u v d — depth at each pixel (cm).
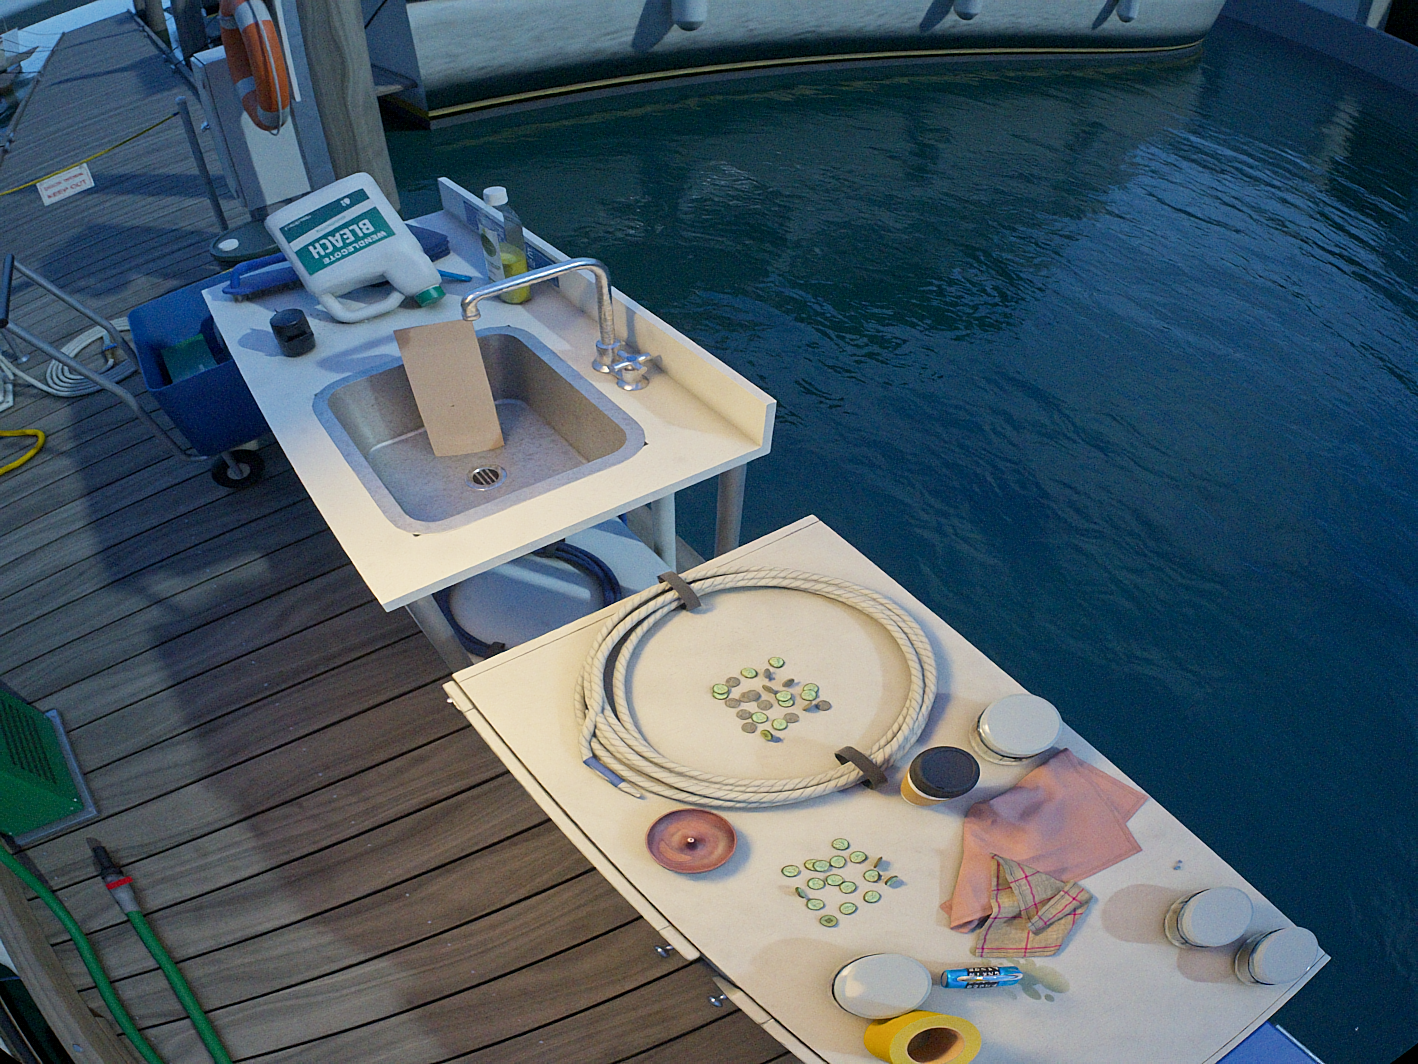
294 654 177.8
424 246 136.5
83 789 145.2
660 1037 120.3
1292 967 58.5
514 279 95.9
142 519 204.2
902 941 70.9
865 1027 63.7
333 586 191.4
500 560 96.0
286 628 182.5
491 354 126.5
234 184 234.2
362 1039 114.5
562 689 91.7
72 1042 90.2
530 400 131.7
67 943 117.7
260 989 119.7
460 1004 123.1
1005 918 71.4
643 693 91.6
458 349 110.8
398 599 91.0
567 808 81.6
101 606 183.4
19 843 131.9
